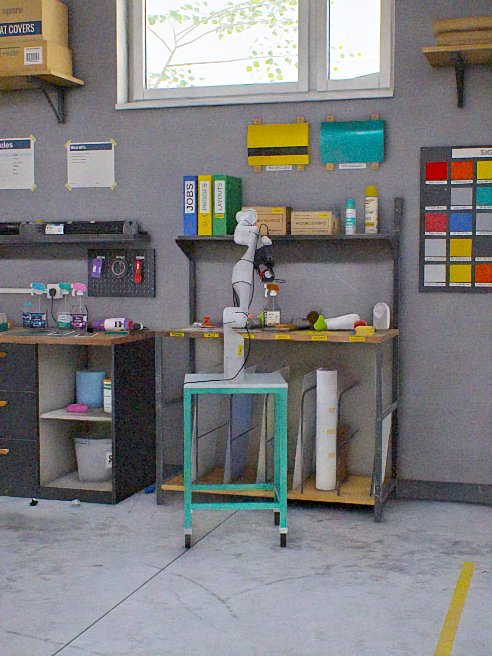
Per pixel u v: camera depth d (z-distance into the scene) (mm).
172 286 5912
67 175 6059
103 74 5945
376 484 5068
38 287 5913
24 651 3422
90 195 6024
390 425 5490
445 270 5434
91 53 5958
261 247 5232
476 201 5359
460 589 4055
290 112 5634
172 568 4327
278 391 4586
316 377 5481
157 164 5886
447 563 4398
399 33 5429
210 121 5773
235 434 5486
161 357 5373
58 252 6112
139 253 5941
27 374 5505
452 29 5049
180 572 4273
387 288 5544
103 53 5936
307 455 5502
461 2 5324
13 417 5549
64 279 6113
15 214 6179
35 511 5287
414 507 5371
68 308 6118
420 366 5521
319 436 5267
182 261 5883
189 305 5836
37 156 6108
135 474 5676
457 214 5393
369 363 5570
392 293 5538
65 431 5822
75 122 6019
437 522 5071
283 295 5719
